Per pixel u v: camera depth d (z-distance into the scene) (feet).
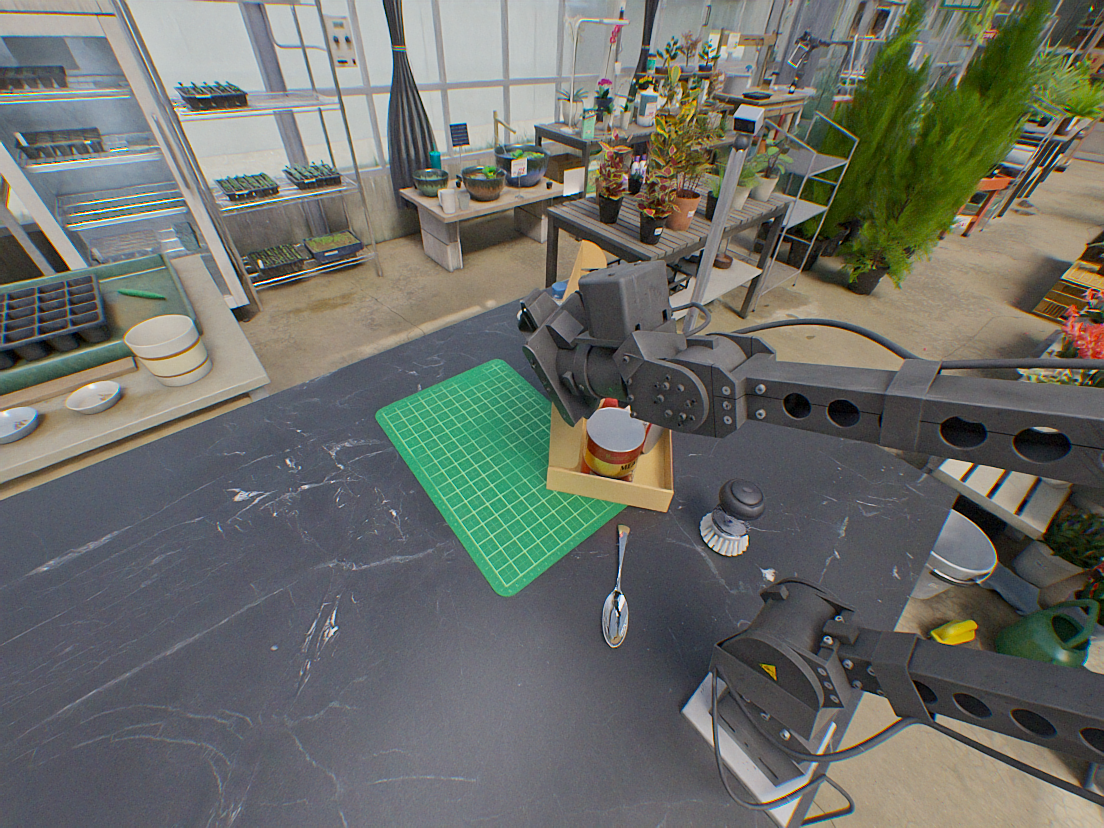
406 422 2.591
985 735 4.004
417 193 9.945
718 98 15.206
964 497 5.930
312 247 9.262
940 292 10.702
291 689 1.586
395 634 1.739
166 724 1.494
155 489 2.178
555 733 1.528
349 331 8.255
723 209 2.628
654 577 1.966
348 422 2.580
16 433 2.489
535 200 10.259
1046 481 4.894
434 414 2.652
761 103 14.359
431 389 2.819
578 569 1.977
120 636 1.686
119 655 1.639
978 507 5.664
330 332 8.200
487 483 2.293
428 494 2.224
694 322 3.171
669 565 2.012
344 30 7.320
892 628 1.851
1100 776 3.707
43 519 2.030
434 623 1.777
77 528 2.005
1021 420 0.645
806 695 1.121
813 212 9.040
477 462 2.393
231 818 1.334
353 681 1.614
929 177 8.615
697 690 1.612
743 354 1.094
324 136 8.971
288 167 8.530
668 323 1.215
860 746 1.004
